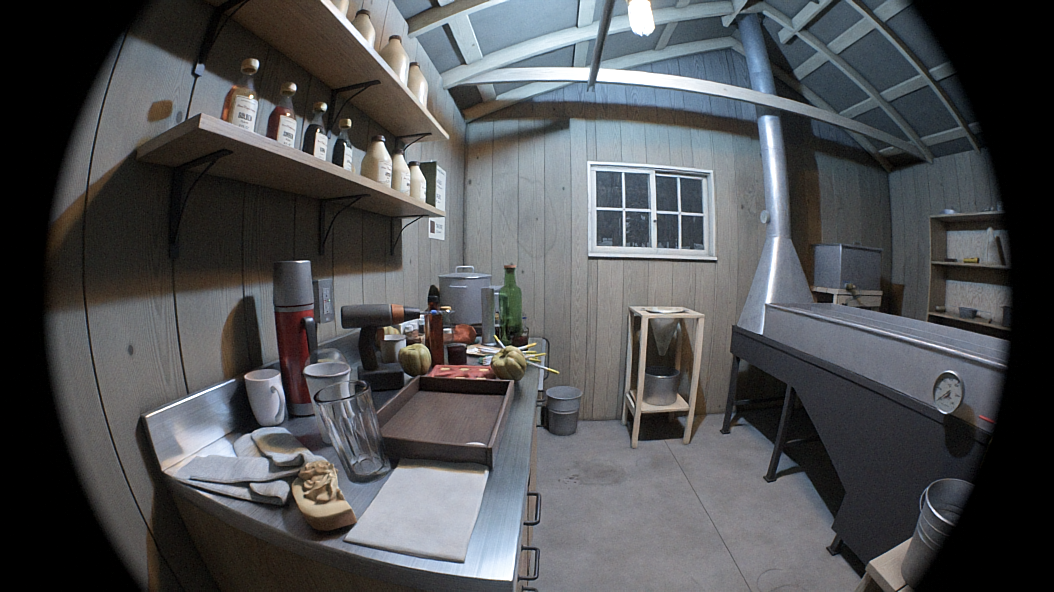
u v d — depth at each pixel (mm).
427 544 344
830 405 1215
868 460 898
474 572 309
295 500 383
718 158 2482
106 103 213
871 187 2365
